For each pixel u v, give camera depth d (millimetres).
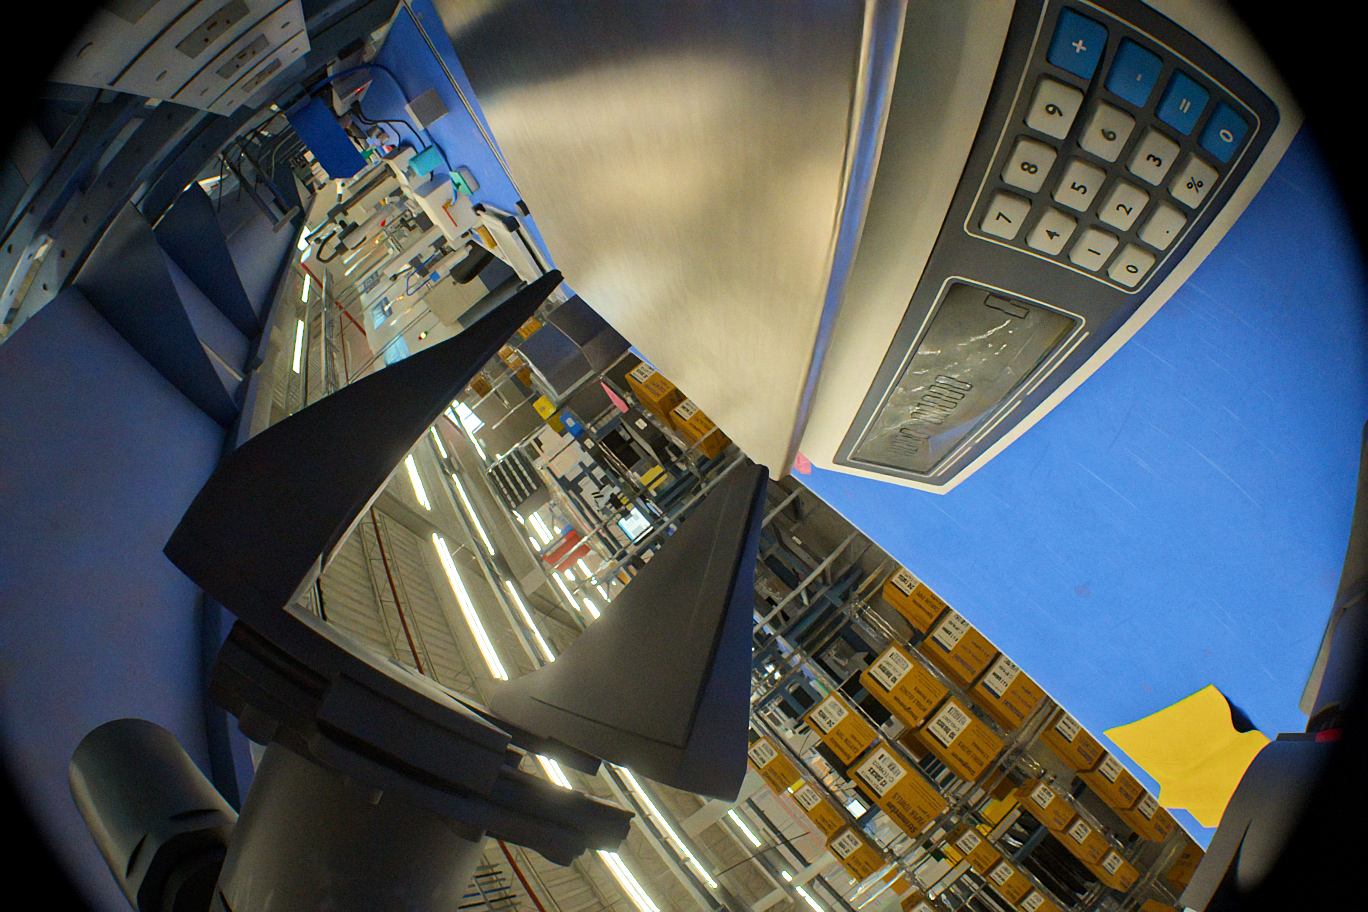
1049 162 73
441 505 11349
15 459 130
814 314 137
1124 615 231
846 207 97
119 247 275
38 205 127
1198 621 163
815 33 62
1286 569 91
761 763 2129
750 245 137
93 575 185
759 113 91
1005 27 51
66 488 185
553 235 295
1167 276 81
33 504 141
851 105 71
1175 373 127
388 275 1166
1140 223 73
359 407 64
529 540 10421
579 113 149
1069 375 138
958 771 1779
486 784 62
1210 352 105
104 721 131
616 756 97
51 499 164
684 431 3647
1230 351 95
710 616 103
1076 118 60
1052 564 285
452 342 76
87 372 250
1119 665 258
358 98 923
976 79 65
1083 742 1542
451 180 989
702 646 99
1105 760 1431
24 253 136
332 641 54
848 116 74
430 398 72
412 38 511
